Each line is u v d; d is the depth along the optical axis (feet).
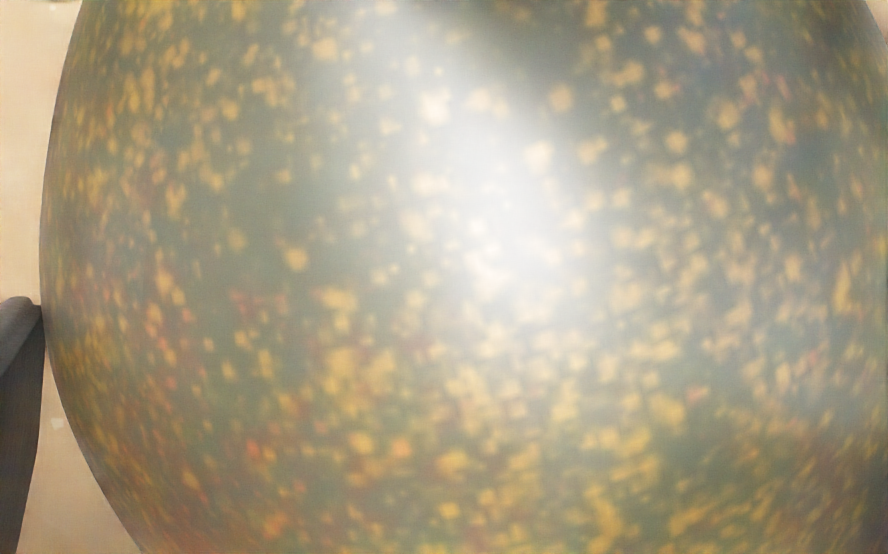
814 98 0.407
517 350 0.388
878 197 0.422
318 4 0.381
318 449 0.402
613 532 0.411
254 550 0.427
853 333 0.420
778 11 0.405
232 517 0.425
